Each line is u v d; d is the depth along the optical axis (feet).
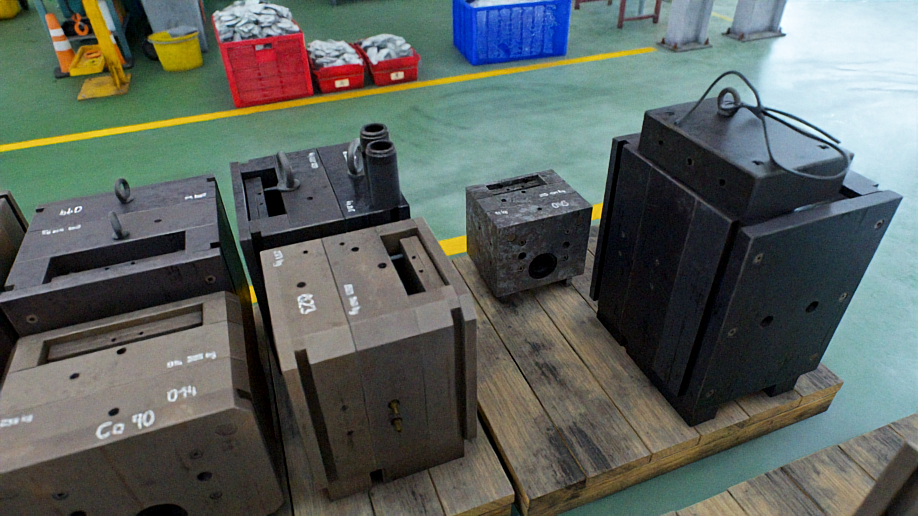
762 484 5.057
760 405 5.740
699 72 14.700
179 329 4.621
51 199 10.278
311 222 4.977
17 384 4.073
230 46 12.679
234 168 5.816
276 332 3.890
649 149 5.054
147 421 3.789
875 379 6.557
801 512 4.845
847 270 4.829
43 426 3.776
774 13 16.899
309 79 13.724
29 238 5.029
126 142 12.127
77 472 3.717
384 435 4.522
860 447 5.331
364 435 4.437
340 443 4.390
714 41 16.735
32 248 4.904
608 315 6.319
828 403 6.115
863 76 14.203
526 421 5.651
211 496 4.294
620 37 17.261
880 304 7.561
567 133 11.976
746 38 16.676
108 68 14.541
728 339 4.774
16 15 21.180
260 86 13.403
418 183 10.432
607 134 11.893
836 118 12.261
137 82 15.082
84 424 3.781
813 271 4.651
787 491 4.999
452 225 9.303
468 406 4.693
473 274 7.529
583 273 7.143
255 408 4.201
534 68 15.229
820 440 5.931
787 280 4.589
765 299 4.631
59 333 4.484
